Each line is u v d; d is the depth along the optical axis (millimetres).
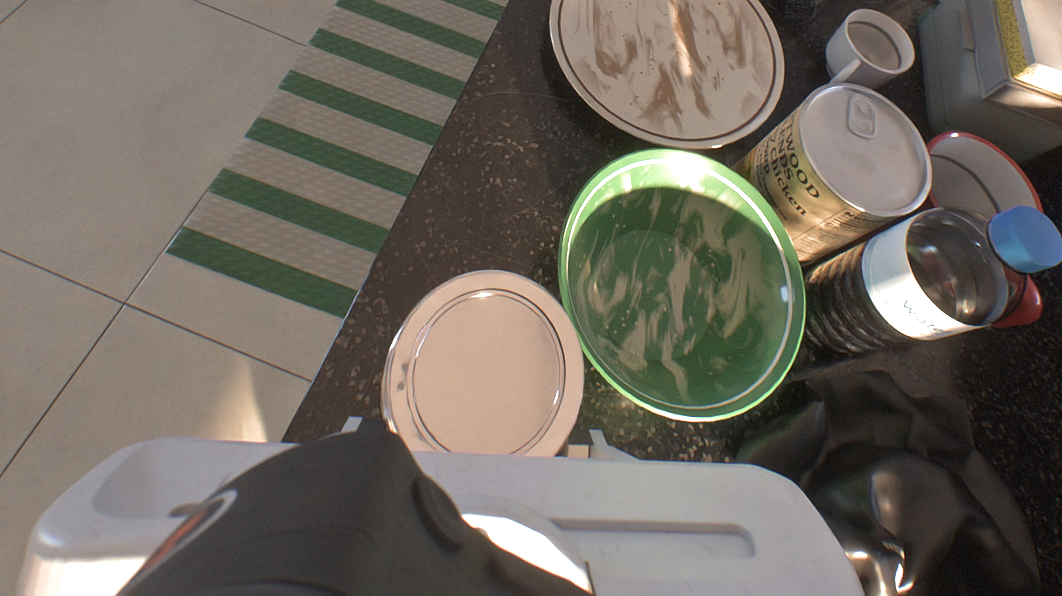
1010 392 410
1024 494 376
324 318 1124
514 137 433
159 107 1267
